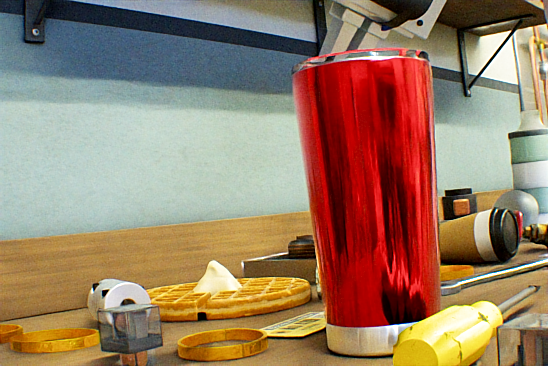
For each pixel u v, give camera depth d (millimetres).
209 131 966
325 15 1199
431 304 425
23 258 713
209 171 959
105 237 796
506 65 1799
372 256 415
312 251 865
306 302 682
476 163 1593
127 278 813
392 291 414
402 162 416
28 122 756
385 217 414
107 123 838
